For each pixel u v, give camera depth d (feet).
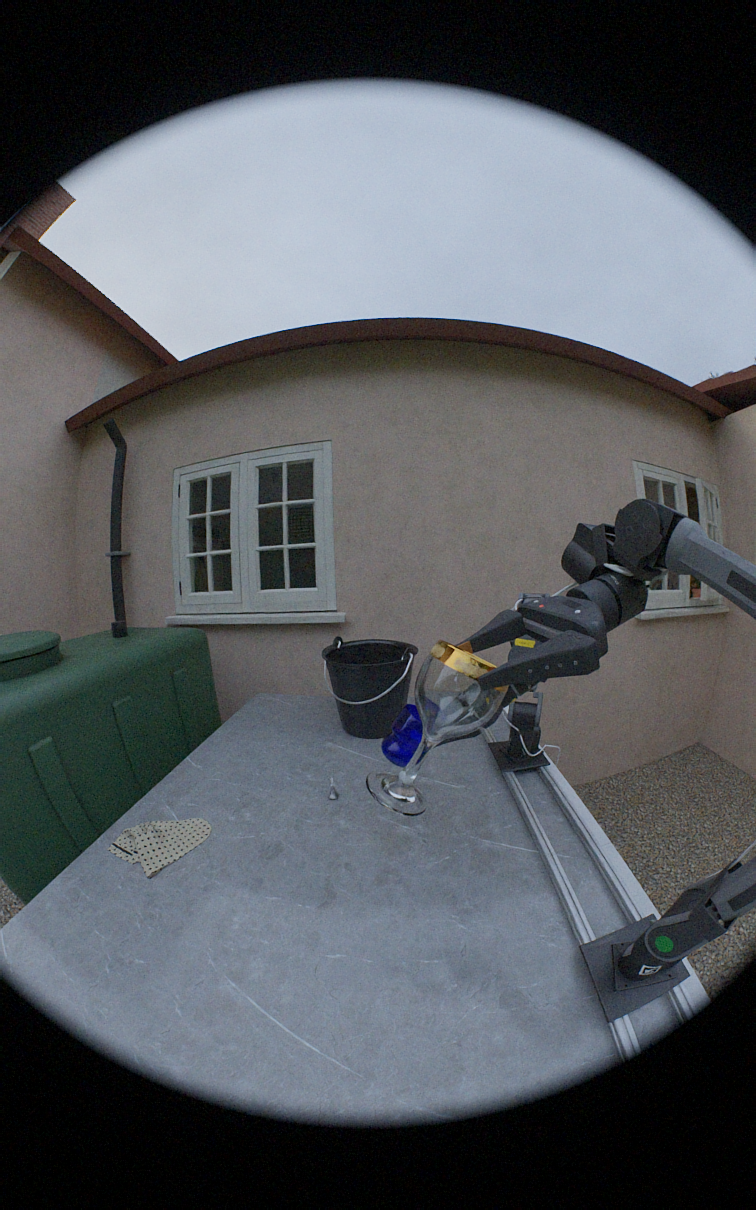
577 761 4.475
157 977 0.416
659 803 3.183
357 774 2.318
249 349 3.487
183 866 1.173
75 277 1.726
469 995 0.495
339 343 3.937
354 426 4.124
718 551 0.452
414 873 1.285
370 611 4.416
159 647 2.910
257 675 4.652
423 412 4.029
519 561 4.187
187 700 3.217
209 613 4.721
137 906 0.776
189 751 3.130
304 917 0.982
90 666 1.953
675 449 3.641
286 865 1.338
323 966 0.699
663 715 4.253
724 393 2.578
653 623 4.095
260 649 4.598
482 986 0.527
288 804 1.915
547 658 0.673
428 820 1.728
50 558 4.027
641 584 0.774
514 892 1.026
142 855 1.109
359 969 0.690
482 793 1.936
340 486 4.244
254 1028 0.317
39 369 2.519
